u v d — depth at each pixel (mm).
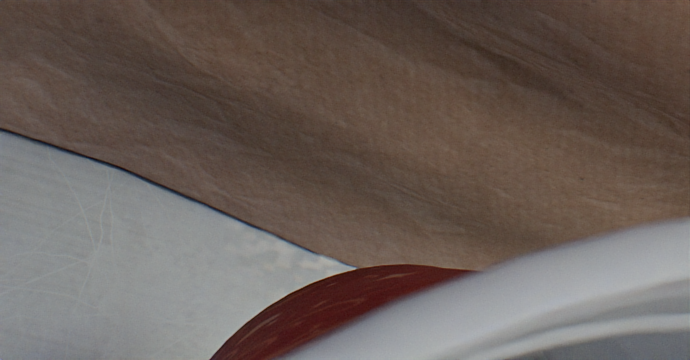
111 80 208
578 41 156
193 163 230
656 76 158
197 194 239
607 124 185
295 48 187
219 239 244
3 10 194
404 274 109
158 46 191
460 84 185
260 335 103
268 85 193
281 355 83
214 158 227
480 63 180
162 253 237
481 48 177
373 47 183
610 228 217
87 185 235
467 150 196
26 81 215
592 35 153
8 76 213
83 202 234
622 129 186
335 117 198
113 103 217
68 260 228
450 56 180
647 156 191
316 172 219
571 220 215
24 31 199
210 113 209
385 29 178
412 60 183
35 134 228
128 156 232
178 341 232
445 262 245
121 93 212
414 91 188
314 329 88
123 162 234
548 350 143
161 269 236
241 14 182
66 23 192
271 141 211
